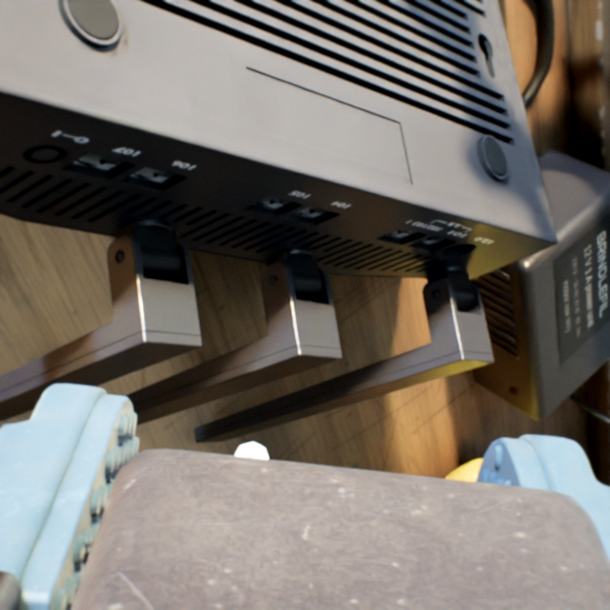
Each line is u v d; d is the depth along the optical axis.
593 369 0.547
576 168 0.502
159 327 0.265
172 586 0.057
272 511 0.065
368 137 0.288
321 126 0.273
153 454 0.069
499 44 0.365
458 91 0.335
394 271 0.355
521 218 0.339
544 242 0.350
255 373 0.317
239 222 0.286
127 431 0.137
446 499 0.068
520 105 0.363
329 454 0.517
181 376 0.335
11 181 0.237
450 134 0.321
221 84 0.246
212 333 0.426
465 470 0.571
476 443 0.609
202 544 0.061
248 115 0.251
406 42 0.321
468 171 0.322
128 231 0.272
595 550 0.065
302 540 0.062
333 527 0.064
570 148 0.541
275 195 0.271
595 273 0.504
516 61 0.480
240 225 0.288
